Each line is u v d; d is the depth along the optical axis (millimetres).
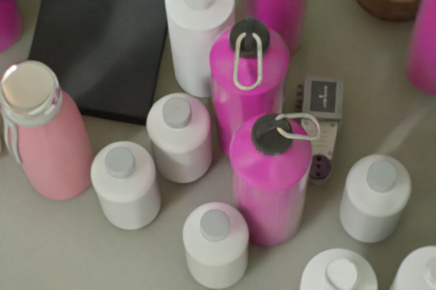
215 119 1199
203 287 1216
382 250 1225
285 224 1163
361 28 1312
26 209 1249
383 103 1281
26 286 1221
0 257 1232
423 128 1270
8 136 1115
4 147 1273
